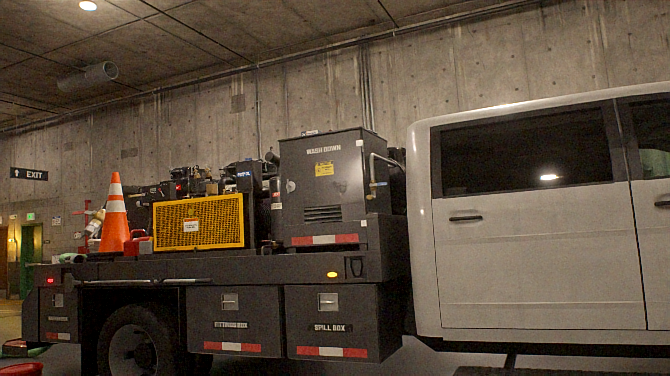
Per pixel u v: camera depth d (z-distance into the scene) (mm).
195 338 3190
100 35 8707
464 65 8554
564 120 3539
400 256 3038
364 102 9322
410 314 3371
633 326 2333
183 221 3415
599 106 2600
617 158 2450
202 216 3439
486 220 2664
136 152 11829
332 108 9609
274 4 7996
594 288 2408
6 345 4118
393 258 2898
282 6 8081
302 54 9446
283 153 3071
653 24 7334
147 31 8681
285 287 2932
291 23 8735
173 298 3843
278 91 10194
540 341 2532
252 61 10434
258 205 3527
